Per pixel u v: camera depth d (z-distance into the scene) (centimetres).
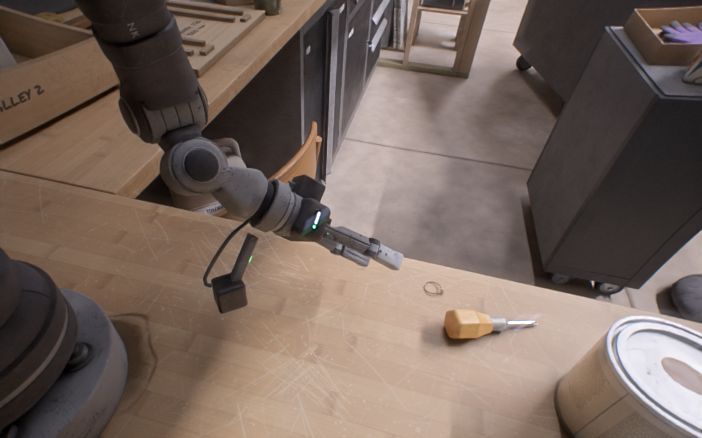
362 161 229.1
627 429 30.3
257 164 158.7
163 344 39.6
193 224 51.7
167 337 40.1
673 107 109.4
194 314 42.1
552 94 301.9
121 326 40.6
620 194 129.0
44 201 53.5
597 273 152.4
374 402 36.4
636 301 165.9
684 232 133.3
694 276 166.0
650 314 45.1
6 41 79.3
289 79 131.1
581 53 241.9
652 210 130.4
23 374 27.1
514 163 234.0
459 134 255.1
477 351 40.6
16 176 56.9
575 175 146.7
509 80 316.9
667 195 126.1
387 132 253.4
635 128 115.6
